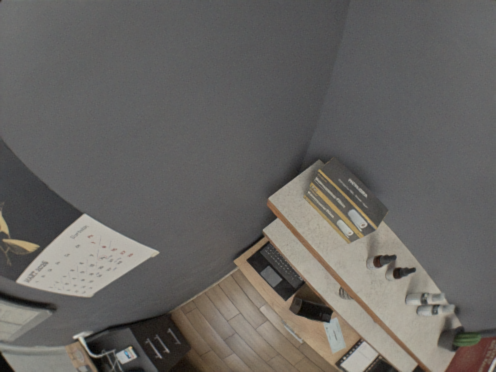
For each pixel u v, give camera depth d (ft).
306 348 3.812
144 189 0.730
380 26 0.585
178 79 0.506
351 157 1.358
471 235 0.561
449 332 0.494
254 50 0.602
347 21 0.715
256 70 0.689
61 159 0.345
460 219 0.644
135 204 0.744
